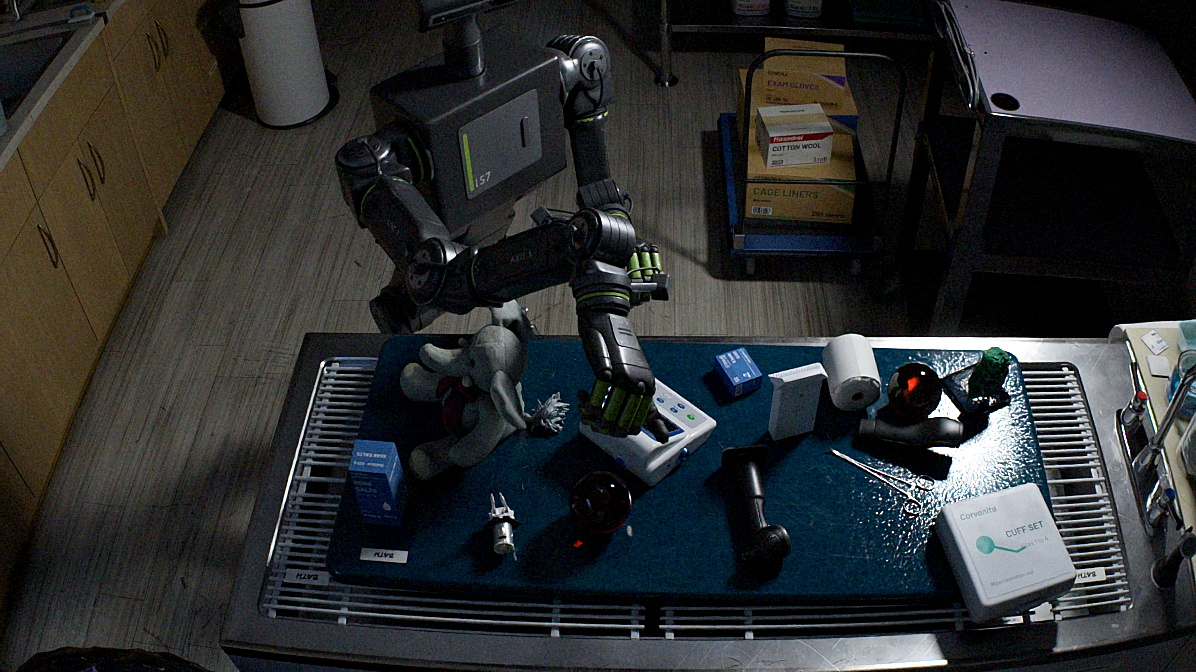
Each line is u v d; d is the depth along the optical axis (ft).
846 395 5.181
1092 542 5.013
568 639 4.583
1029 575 4.306
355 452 4.740
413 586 4.755
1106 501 4.861
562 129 5.893
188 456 9.242
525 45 5.653
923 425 5.024
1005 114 6.492
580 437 5.282
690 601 4.636
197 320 10.524
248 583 4.840
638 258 4.863
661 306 10.312
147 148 10.957
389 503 4.812
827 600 4.561
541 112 5.697
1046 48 7.167
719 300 10.330
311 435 5.554
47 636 7.807
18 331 8.343
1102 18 7.587
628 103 12.843
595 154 6.043
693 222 11.180
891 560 4.648
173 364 10.089
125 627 7.924
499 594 4.728
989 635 4.404
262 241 11.362
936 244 10.764
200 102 12.358
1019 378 5.372
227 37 13.068
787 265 10.637
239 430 9.445
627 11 14.538
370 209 5.007
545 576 4.717
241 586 4.828
